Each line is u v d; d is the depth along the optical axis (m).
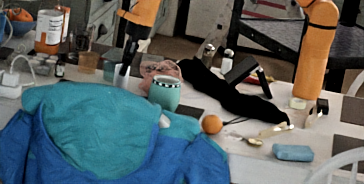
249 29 4.701
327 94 3.656
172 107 3.144
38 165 2.971
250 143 3.042
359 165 3.035
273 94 3.554
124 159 2.875
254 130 3.180
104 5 4.953
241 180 2.984
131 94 2.833
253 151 3.008
